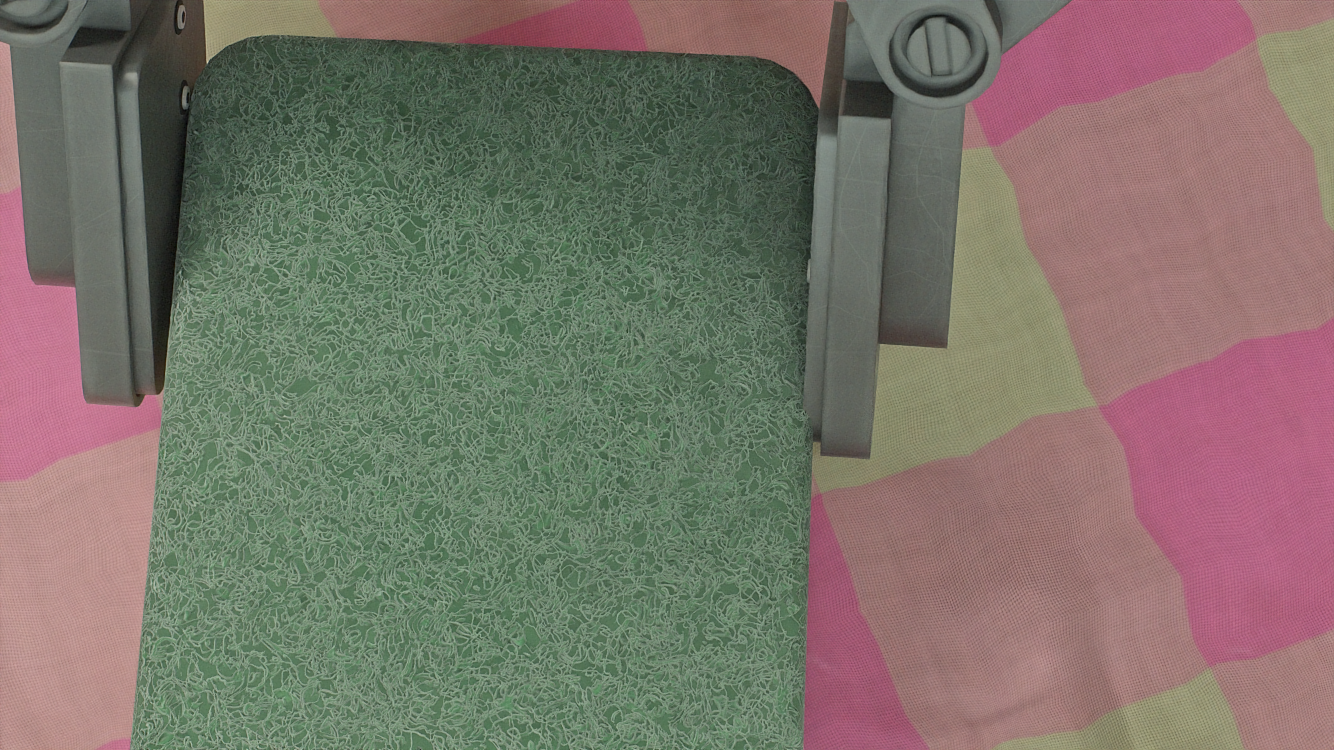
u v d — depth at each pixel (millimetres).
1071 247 393
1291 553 384
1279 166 396
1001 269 392
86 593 379
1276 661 380
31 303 389
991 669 379
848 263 343
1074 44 400
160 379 360
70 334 388
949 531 383
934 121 343
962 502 384
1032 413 388
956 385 388
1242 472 386
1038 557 383
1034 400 388
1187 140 397
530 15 400
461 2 401
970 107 398
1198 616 381
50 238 358
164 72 352
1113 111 398
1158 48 400
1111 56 400
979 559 382
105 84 339
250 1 400
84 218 347
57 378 386
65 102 341
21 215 392
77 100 341
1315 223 394
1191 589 382
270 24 399
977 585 382
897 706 377
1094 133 397
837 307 345
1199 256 393
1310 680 380
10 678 376
